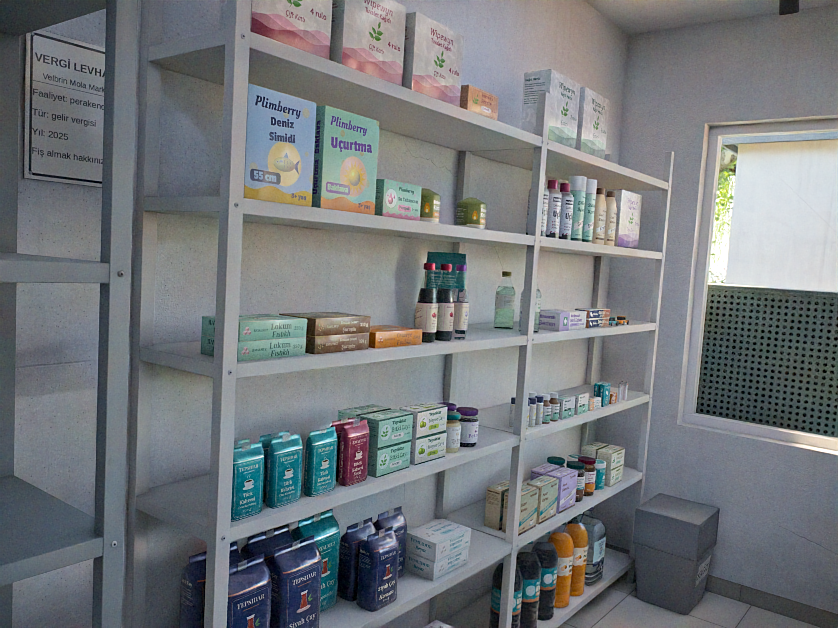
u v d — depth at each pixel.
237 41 1.310
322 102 1.783
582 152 2.473
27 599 1.430
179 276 1.630
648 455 3.457
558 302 3.147
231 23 1.310
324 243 1.982
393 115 1.892
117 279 1.067
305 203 1.510
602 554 3.056
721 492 3.254
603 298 3.529
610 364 3.562
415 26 1.738
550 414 2.526
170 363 1.466
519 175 2.775
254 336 1.435
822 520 3.007
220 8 1.411
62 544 1.058
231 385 1.378
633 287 3.478
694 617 3.044
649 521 3.106
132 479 1.565
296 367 1.510
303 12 1.454
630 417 3.507
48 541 1.065
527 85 2.343
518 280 2.850
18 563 0.996
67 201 1.414
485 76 2.522
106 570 1.100
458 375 2.578
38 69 1.339
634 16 3.204
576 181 2.549
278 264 1.859
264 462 1.549
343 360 1.623
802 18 2.997
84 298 1.460
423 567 2.065
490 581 2.916
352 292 2.092
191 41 1.390
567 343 3.260
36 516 1.157
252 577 1.521
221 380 1.361
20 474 1.395
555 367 3.188
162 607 1.683
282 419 1.924
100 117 1.441
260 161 1.405
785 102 3.046
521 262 2.855
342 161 1.582
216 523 1.384
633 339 3.486
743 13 3.086
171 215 1.598
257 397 1.848
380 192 1.705
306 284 1.944
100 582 1.101
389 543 1.878
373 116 1.922
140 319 1.528
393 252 2.221
